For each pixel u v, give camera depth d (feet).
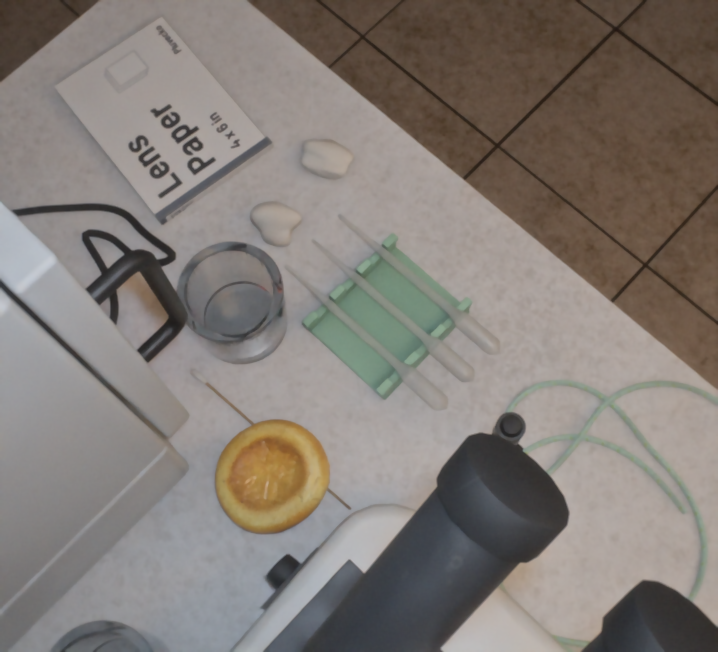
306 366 2.223
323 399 2.197
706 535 2.084
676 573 2.060
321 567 1.885
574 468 2.136
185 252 2.320
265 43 2.506
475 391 2.196
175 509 2.123
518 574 2.065
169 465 1.967
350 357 2.217
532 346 2.228
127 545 2.099
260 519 2.003
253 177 2.381
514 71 5.347
